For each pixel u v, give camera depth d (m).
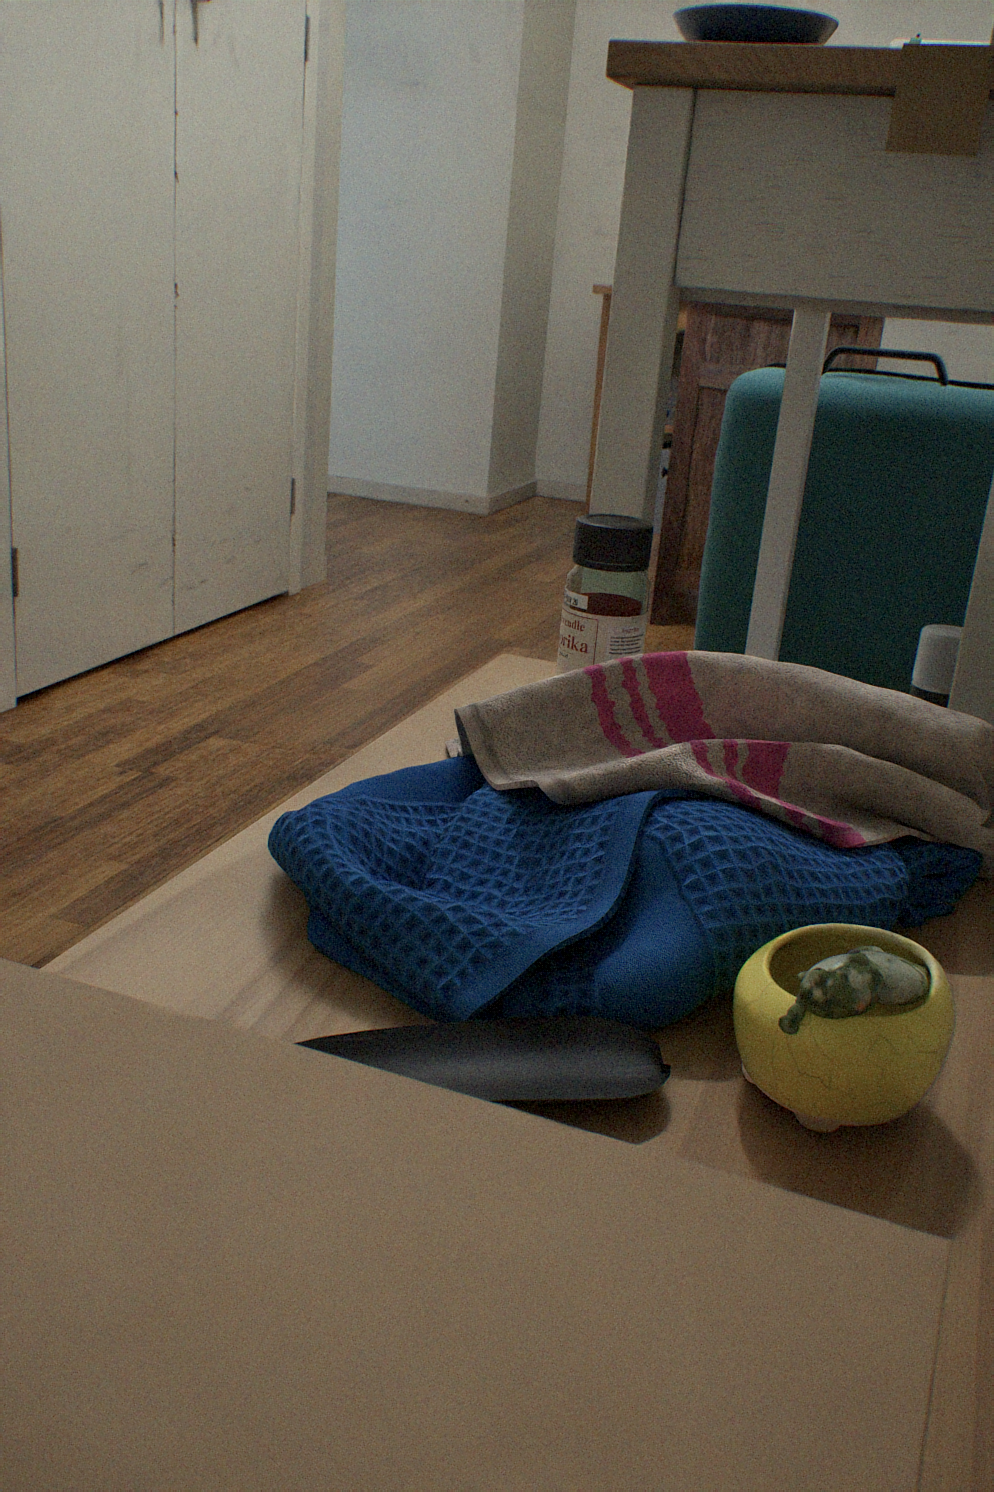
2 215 1.873
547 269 4.038
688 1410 0.185
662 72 0.817
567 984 0.429
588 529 0.702
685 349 2.692
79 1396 0.179
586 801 0.500
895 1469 0.179
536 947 0.424
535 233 3.887
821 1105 0.379
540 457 4.248
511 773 0.543
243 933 0.479
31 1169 0.220
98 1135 0.230
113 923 0.478
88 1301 0.195
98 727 2.027
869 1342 0.199
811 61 0.790
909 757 0.532
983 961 0.503
